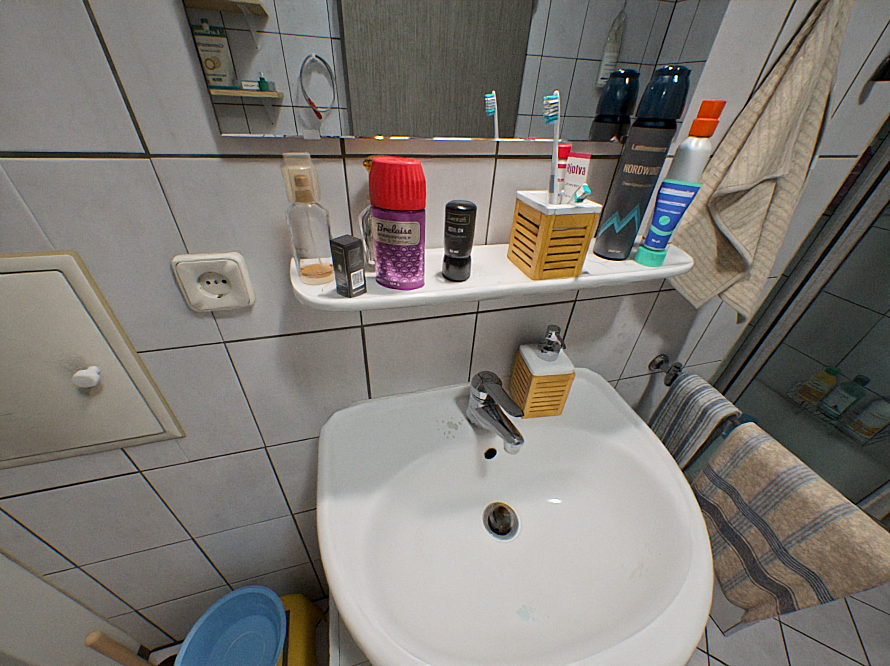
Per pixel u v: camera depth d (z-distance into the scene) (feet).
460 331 2.005
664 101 1.294
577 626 1.443
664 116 1.317
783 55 1.554
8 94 1.018
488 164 1.511
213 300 1.472
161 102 1.115
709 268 1.982
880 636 3.418
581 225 1.339
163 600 2.723
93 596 2.451
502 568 1.790
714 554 2.318
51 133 1.087
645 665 1.201
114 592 2.492
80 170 1.155
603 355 2.511
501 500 2.115
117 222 1.262
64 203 1.191
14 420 1.555
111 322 1.437
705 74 1.551
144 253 1.341
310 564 3.043
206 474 2.091
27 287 1.284
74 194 1.185
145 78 1.075
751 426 2.086
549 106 1.111
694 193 1.427
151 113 1.123
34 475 1.766
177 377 1.676
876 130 2.012
